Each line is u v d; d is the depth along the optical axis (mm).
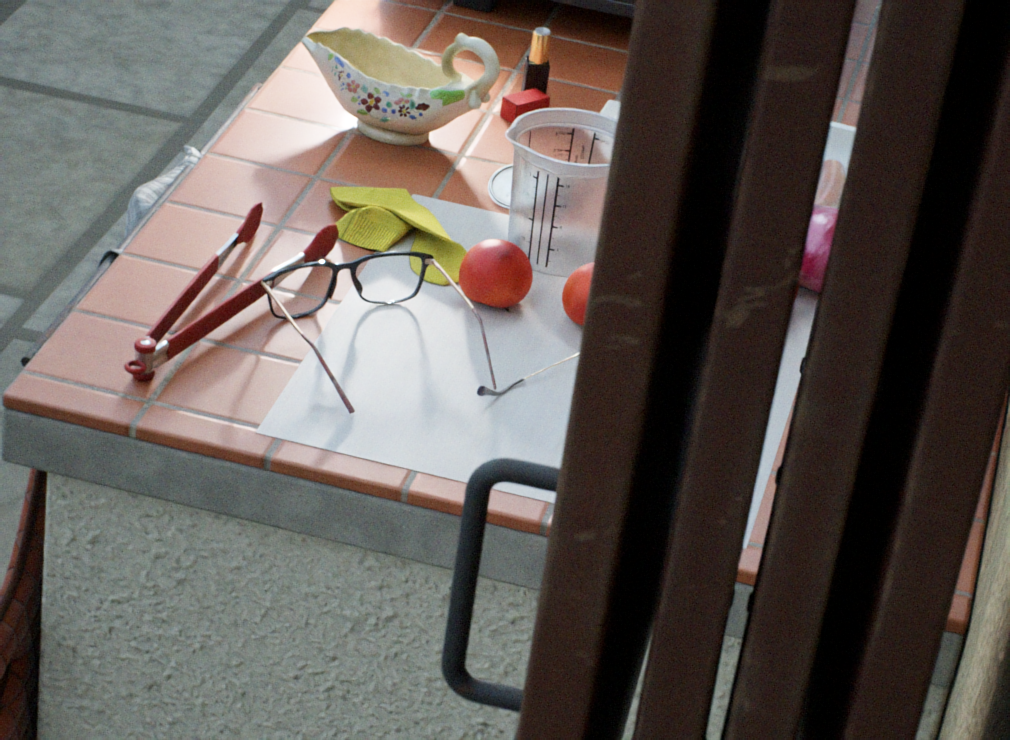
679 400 1243
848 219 927
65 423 1920
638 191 934
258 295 2066
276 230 2186
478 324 2099
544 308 2136
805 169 920
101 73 4249
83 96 4172
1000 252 925
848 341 951
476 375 2032
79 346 1987
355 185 2274
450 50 2308
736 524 996
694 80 910
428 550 1906
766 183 925
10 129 4037
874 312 943
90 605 2013
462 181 2309
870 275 936
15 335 3532
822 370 958
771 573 1005
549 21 2635
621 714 1353
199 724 2048
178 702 2042
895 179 917
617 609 1093
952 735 1717
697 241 1097
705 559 1006
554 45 2587
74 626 2027
